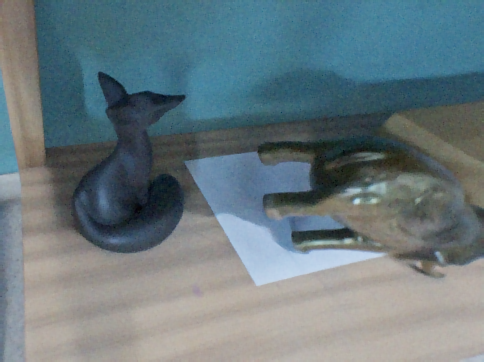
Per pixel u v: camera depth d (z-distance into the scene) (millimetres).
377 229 315
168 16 468
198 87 589
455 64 763
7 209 650
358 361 322
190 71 556
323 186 319
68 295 335
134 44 486
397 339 343
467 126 504
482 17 668
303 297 363
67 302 330
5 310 507
